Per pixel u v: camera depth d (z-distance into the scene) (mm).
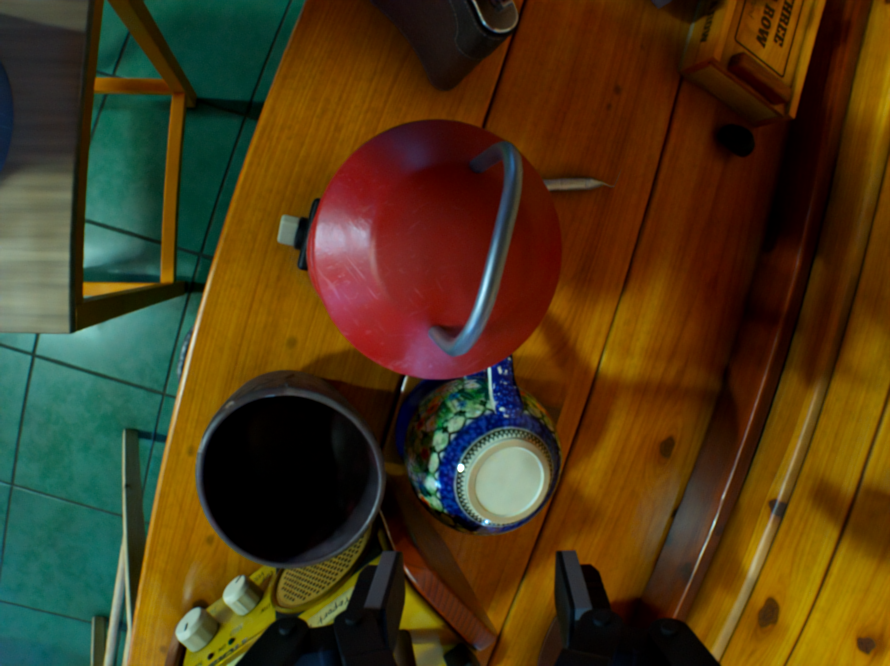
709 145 437
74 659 1173
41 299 492
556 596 184
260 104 1120
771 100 397
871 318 361
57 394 1092
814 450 381
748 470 437
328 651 143
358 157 196
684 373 461
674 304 448
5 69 449
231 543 263
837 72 411
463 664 269
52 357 1079
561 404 433
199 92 1082
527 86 389
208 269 1145
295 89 349
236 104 1107
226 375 365
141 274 1108
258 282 362
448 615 276
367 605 158
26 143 466
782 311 424
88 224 1062
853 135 406
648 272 437
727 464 438
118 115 1044
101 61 1015
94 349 1102
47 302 494
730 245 456
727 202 449
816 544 356
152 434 1160
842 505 346
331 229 194
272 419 340
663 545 481
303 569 334
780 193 453
